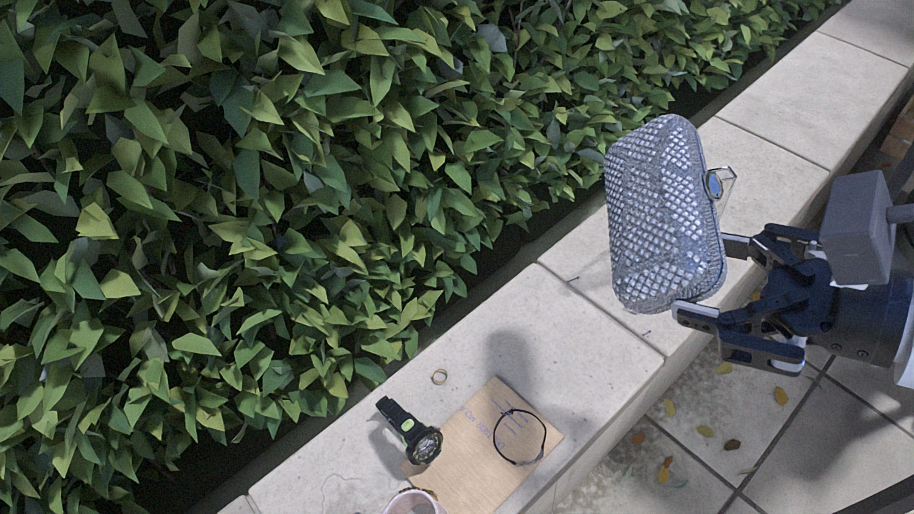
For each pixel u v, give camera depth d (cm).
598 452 99.6
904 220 28.5
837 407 112.3
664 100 124.7
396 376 71.1
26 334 60.4
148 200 50.2
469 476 60.7
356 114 61.3
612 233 46.6
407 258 90.0
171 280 65.6
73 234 60.8
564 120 99.0
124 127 52.0
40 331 48.3
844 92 103.3
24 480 60.3
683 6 100.5
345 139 83.2
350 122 66.2
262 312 70.3
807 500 100.3
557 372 69.0
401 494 56.4
